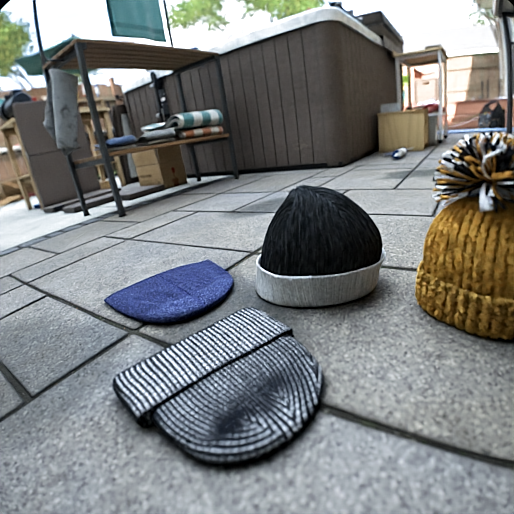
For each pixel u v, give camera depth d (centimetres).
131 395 33.2
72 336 50.9
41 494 24.7
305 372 33.6
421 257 59.4
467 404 28.0
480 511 18.9
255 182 185.0
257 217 106.7
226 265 70.1
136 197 199.3
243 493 24.0
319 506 22.1
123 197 199.5
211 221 111.3
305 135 195.7
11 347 49.9
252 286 58.7
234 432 27.7
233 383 33.2
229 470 26.1
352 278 46.1
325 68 171.9
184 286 58.7
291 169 212.4
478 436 24.6
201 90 225.2
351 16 193.4
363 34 197.3
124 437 30.6
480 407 27.3
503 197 31.9
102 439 30.6
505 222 32.2
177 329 48.6
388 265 58.4
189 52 168.3
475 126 413.4
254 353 37.3
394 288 50.4
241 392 32.1
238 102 212.5
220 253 78.2
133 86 260.0
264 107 203.4
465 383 30.3
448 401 28.8
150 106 260.4
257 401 30.9
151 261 80.4
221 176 243.5
